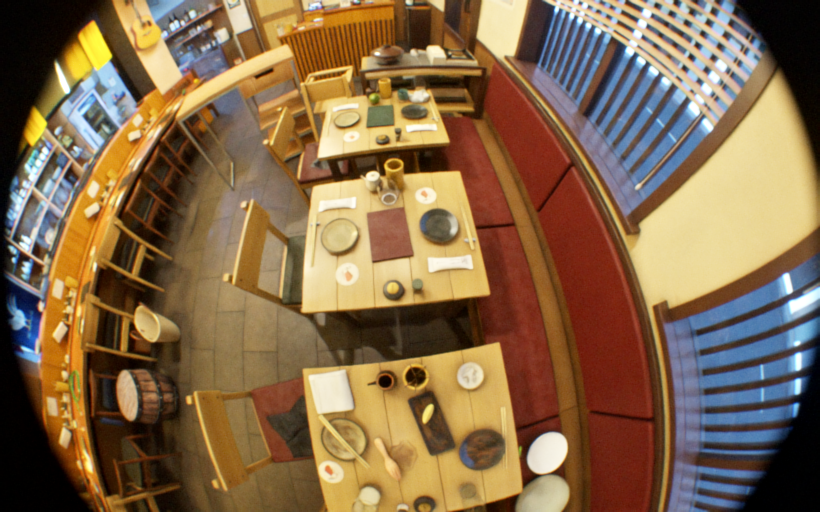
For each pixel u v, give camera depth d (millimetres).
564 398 952
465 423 690
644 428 463
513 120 1241
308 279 892
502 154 1579
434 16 2389
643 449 433
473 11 1239
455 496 575
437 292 876
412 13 2482
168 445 975
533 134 1078
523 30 882
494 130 1635
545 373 978
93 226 976
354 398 724
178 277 1607
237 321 1484
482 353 787
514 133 1269
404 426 688
